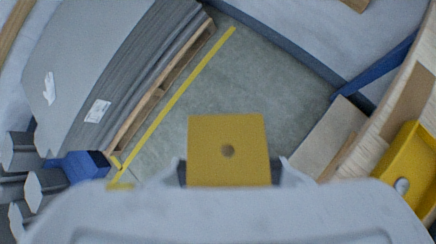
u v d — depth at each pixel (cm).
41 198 101.0
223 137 14.6
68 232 7.1
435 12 19.9
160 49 101.9
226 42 120.0
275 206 8.9
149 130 127.3
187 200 9.6
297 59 107.1
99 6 86.2
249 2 88.5
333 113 83.2
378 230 6.6
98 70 79.8
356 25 51.3
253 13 96.2
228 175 13.4
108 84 90.3
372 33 48.4
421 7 28.4
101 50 80.9
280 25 88.0
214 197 9.8
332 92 100.4
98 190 10.1
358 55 62.6
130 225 7.9
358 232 6.6
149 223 8.1
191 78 123.3
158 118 126.4
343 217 7.6
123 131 117.7
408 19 34.0
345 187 9.4
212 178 13.3
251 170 13.5
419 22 31.8
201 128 15.0
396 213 7.0
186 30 107.9
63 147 89.3
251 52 115.1
